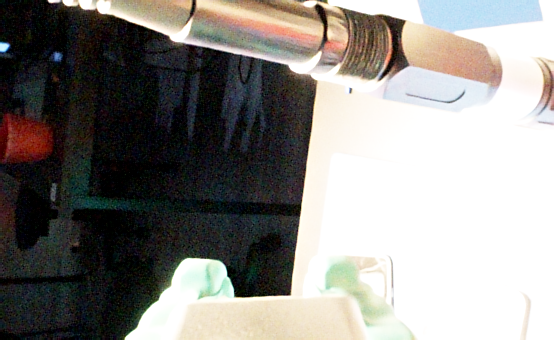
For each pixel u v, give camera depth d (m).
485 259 0.375
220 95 2.272
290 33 0.185
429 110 0.427
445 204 0.405
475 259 0.381
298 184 1.813
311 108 1.788
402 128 0.447
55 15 1.399
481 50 0.231
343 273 0.194
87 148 1.263
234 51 0.185
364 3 0.398
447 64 0.218
